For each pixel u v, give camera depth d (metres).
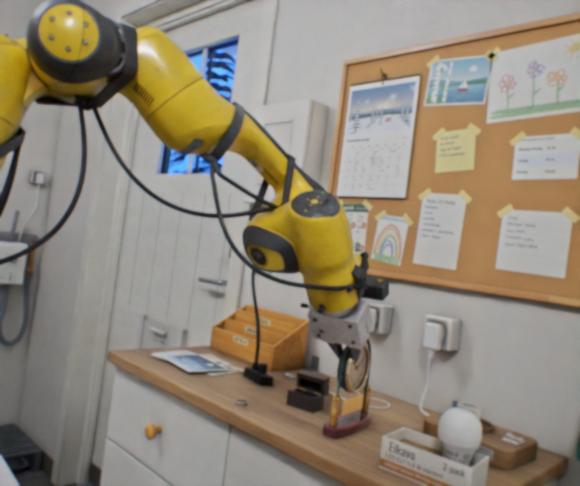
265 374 1.169
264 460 0.908
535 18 1.070
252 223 0.810
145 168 2.318
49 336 2.568
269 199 1.453
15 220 2.573
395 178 1.240
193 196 2.039
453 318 1.101
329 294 0.792
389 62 1.299
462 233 1.117
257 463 0.919
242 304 1.602
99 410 2.372
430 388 1.143
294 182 0.865
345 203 1.348
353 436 0.901
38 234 2.736
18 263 2.559
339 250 0.756
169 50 0.742
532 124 1.039
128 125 2.394
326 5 1.489
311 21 1.525
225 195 1.899
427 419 0.946
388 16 1.331
